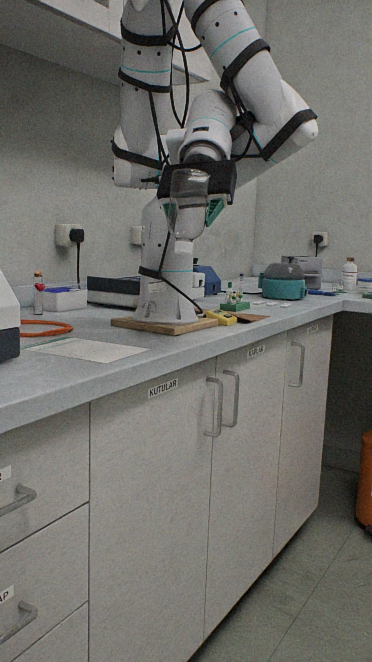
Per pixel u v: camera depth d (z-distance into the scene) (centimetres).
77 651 104.1
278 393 174.4
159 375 110.6
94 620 107.5
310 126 113.1
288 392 181.8
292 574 198.8
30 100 161.4
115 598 112.5
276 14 275.5
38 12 127.0
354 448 284.8
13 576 88.0
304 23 269.4
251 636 167.9
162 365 111.1
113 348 115.3
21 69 157.5
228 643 164.8
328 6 263.0
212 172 104.6
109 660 113.4
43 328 134.3
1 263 159.8
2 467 83.4
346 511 244.7
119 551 111.7
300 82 274.1
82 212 185.1
